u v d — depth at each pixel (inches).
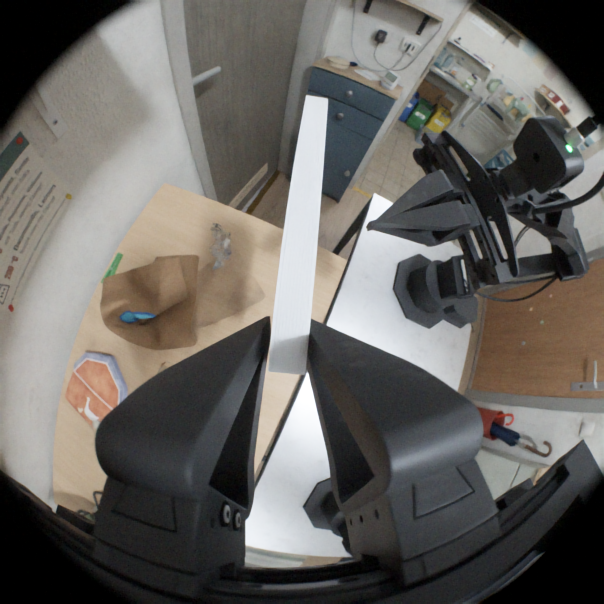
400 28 15.02
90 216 9.88
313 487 16.30
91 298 12.33
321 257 16.21
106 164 8.96
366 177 63.12
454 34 29.44
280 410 13.59
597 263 20.67
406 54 19.64
